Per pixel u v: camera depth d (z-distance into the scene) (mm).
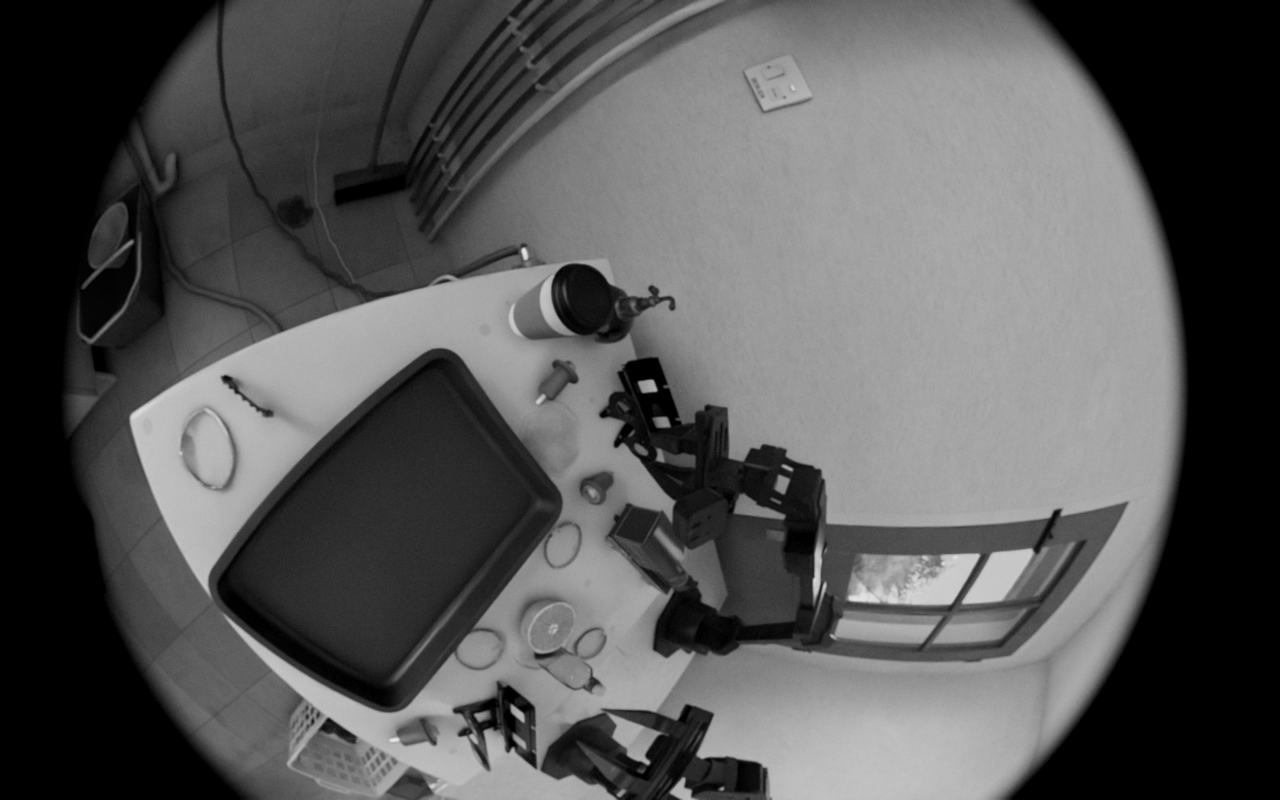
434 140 688
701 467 354
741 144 402
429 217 874
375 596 189
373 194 774
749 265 501
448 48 550
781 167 388
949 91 152
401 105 718
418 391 247
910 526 492
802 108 316
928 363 376
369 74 471
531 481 322
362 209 767
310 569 150
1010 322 249
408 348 244
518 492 318
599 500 375
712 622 626
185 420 81
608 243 640
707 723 215
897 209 313
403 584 212
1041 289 185
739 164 422
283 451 154
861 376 464
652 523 365
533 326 292
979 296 277
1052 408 213
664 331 667
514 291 331
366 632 171
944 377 364
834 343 472
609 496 425
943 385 369
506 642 281
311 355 177
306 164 561
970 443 358
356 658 154
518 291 335
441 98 675
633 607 449
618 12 338
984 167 182
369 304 216
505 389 320
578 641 356
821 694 778
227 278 419
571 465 380
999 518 332
